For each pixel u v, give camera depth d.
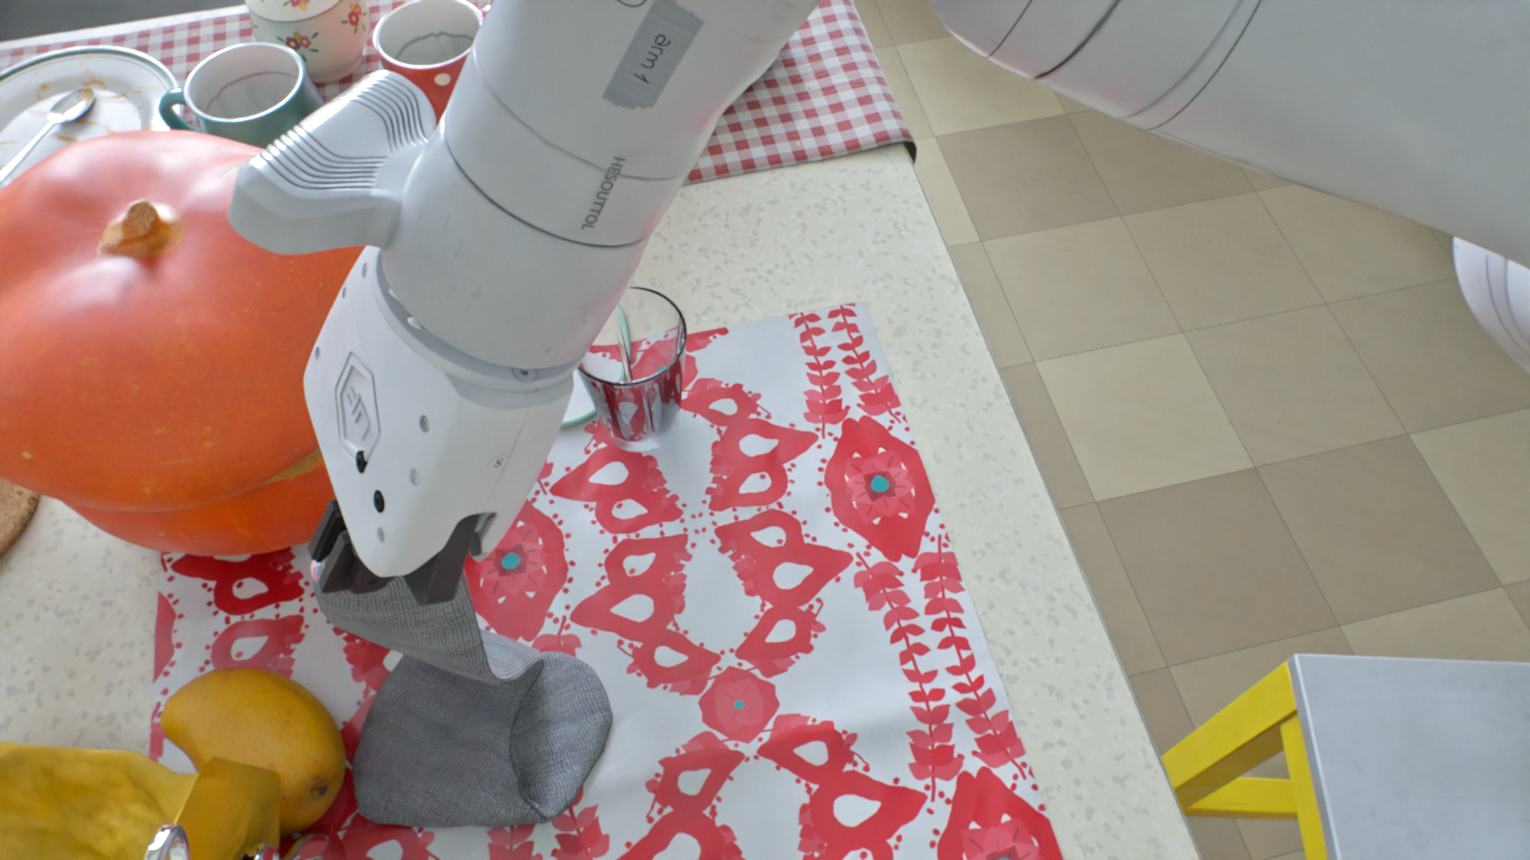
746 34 0.251
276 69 0.811
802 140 0.856
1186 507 1.531
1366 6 0.251
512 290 0.309
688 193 0.829
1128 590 1.467
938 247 0.800
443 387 0.333
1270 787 1.130
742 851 0.581
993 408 0.727
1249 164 0.285
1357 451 1.577
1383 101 0.259
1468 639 1.427
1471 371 1.649
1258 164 0.283
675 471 0.702
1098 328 1.694
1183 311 1.711
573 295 0.316
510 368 0.341
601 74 0.262
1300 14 0.249
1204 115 0.269
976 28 0.263
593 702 0.616
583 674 0.624
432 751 0.591
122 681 0.632
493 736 0.590
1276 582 1.471
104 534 0.682
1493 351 1.668
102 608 0.656
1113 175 1.863
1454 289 1.732
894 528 0.680
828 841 0.584
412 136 0.346
